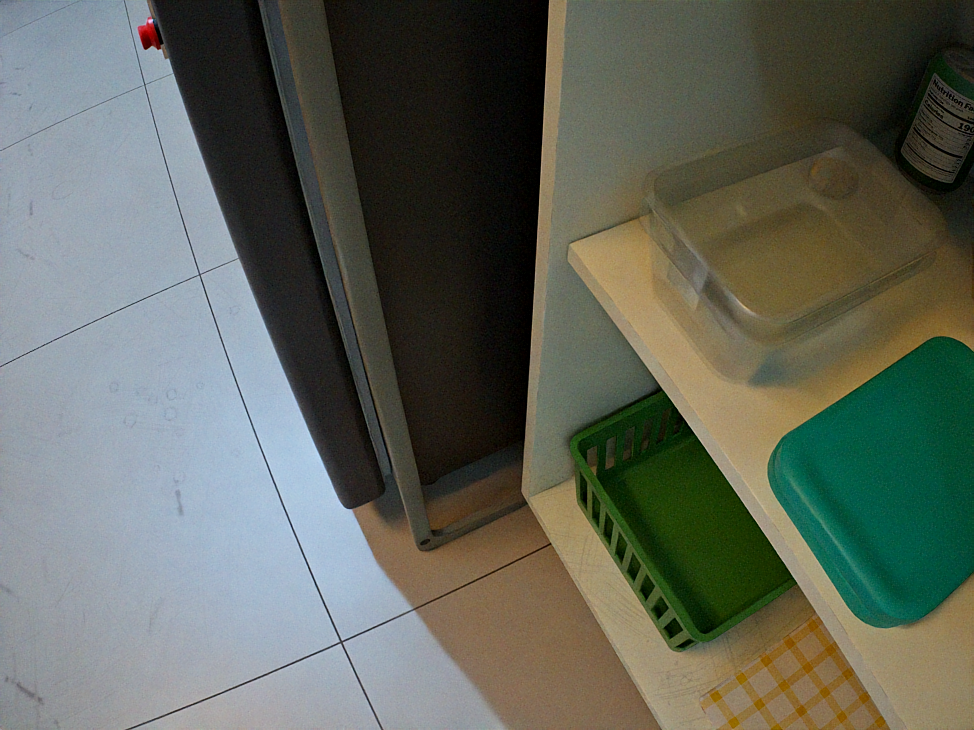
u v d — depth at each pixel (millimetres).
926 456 380
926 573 344
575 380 647
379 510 896
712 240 492
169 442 944
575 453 704
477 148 489
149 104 1345
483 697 777
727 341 447
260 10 347
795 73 454
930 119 475
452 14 396
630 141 438
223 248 1125
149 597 831
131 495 903
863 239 495
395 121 440
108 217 1174
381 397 595
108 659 787
